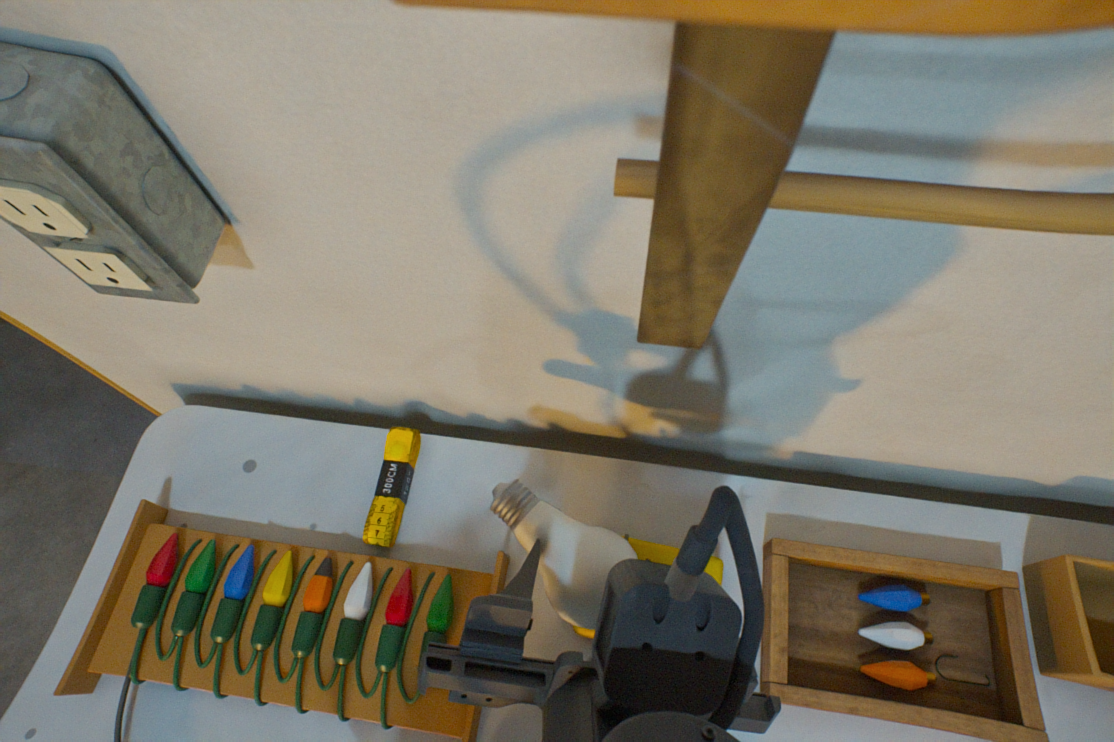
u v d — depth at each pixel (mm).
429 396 546
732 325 374
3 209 275
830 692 443
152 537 525
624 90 242
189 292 329
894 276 314
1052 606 461
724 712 245
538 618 501
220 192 337
